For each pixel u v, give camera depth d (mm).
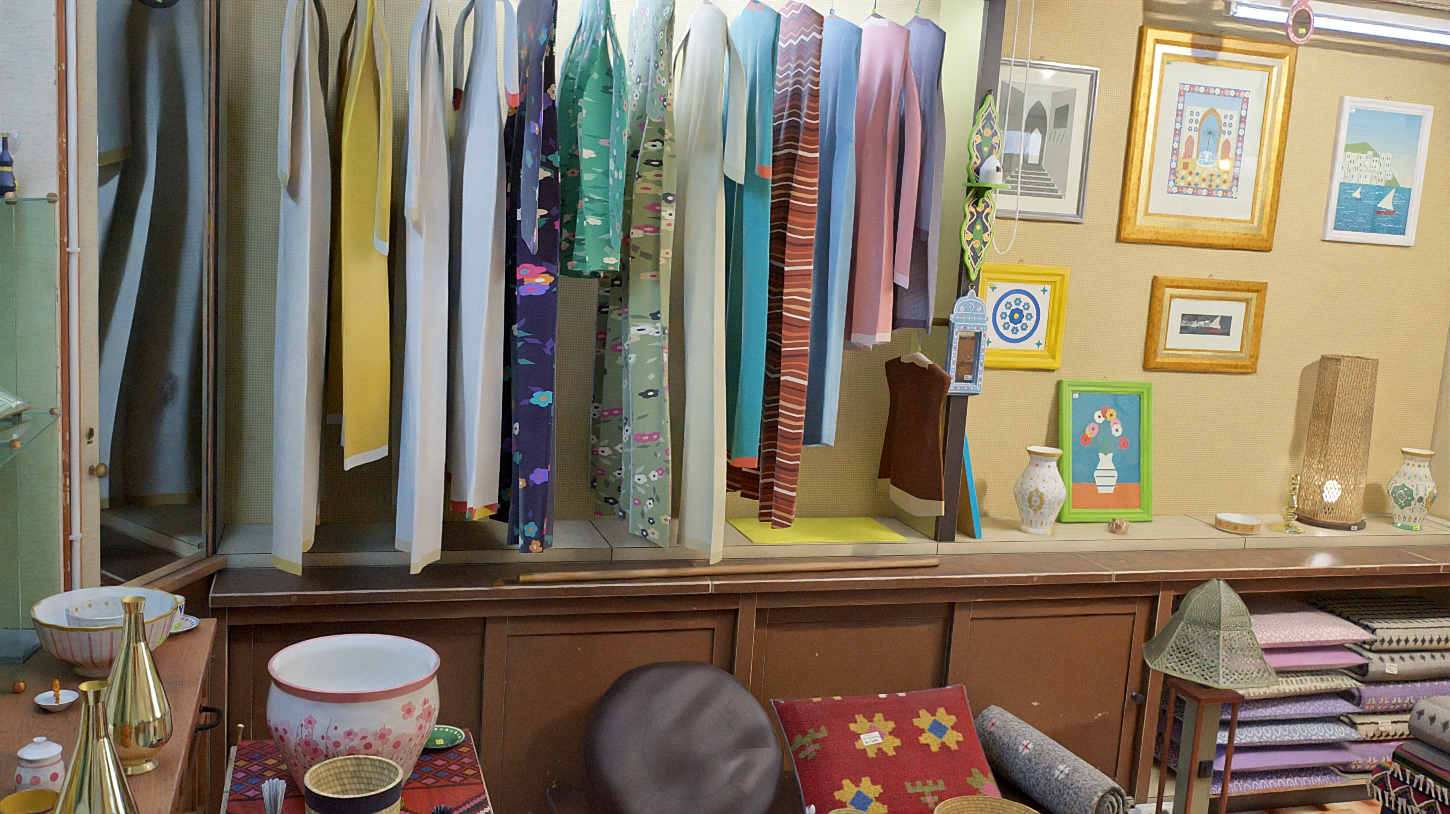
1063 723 3916
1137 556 4009
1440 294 4687
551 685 3399
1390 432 4722
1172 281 4304
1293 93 4356
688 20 3521
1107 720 3964
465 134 3255
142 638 1988
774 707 3321
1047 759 3368
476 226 3094
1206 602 3533
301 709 2290
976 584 3666
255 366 3495
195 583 3152
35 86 2462
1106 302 4268
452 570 3365
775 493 3413
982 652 3787
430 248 3088
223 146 3248
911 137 3334
